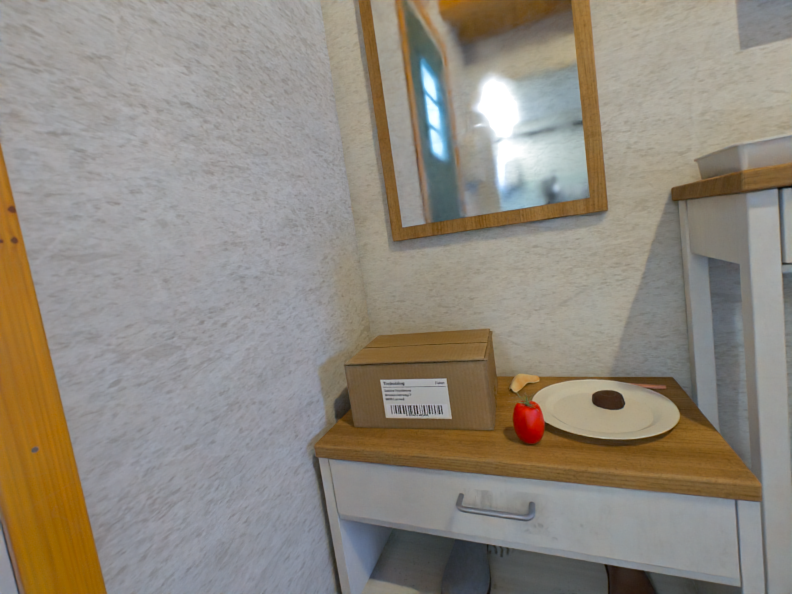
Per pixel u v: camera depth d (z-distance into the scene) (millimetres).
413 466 711
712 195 625
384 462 733
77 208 451
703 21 760
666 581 788
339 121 1081
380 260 1095
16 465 368
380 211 1074
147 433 501
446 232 988
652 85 804
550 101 857
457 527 702
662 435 650
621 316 887
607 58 827
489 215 942
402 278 1078
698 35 765
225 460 611
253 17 783
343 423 867
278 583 691
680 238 824
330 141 1028
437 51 931
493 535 677
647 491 575
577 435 687
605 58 828
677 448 611
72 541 403
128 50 528
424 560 925
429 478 709
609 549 606
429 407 775
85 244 455
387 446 743
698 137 788
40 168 421
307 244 881
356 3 1015
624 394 793
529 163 891
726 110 766
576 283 913
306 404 819
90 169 468
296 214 853
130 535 469
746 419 826
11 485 363
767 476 576
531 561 879
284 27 881
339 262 1009
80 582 406
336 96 1074
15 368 375
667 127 805
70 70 459
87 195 462
